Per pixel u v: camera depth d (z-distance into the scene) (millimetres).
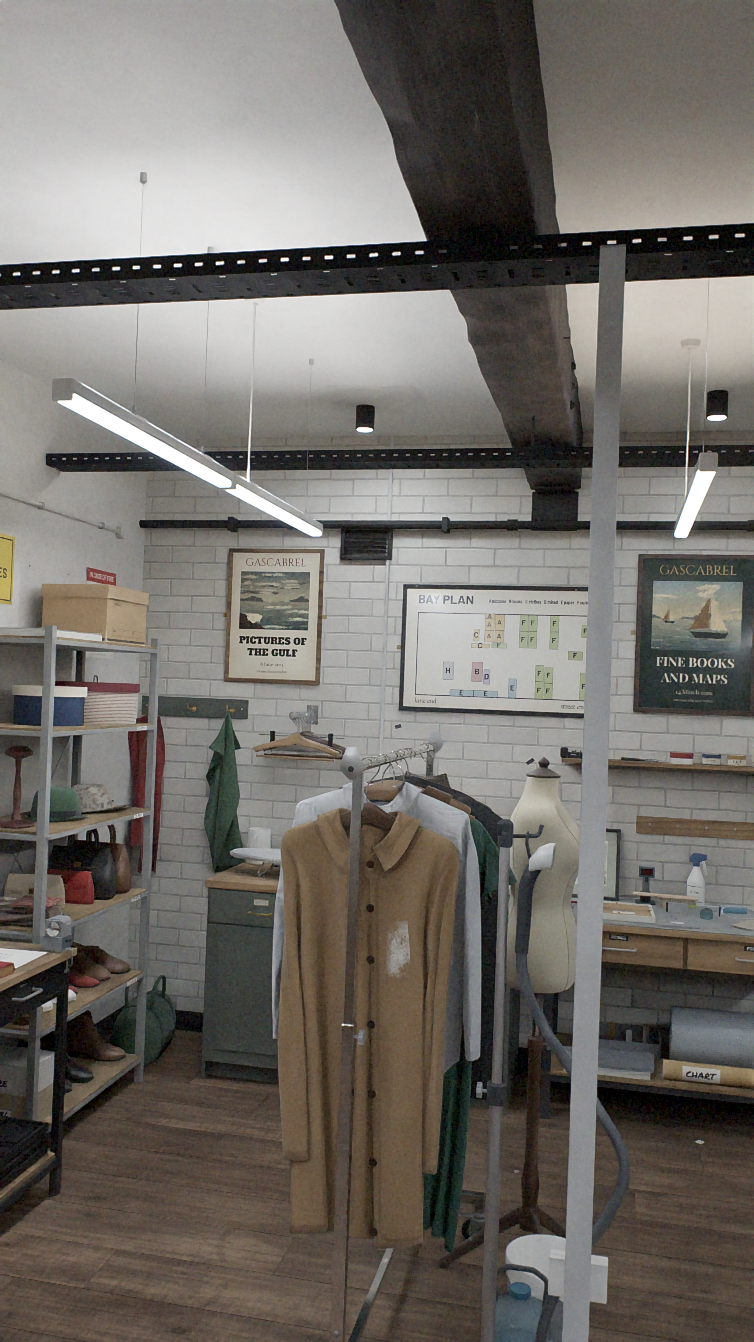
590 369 4116
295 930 2670
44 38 2105
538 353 3078
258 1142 4188
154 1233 3472
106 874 4504
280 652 5416
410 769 5270
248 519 5479
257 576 5451
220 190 2729
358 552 5326
